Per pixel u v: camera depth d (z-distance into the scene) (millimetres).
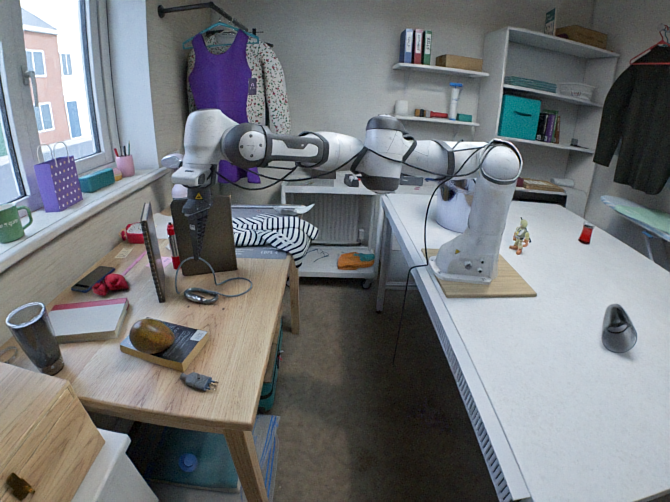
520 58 1966
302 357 1699
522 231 1091
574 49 1740
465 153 854
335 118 2248
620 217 1777
